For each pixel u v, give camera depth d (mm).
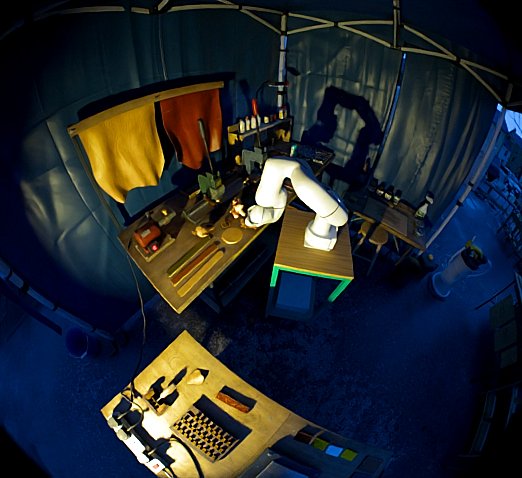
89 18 223
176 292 689
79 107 475
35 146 379
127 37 427
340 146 1575
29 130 318
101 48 379
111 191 742
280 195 680
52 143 447
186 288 700
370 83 1034
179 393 484
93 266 883
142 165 831
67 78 348
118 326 1205
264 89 1369
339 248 858
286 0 747
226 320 1362
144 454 249
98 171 654
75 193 647
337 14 743
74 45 269
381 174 1455
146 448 282
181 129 940
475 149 695
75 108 461
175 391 487
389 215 1259
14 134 261
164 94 709
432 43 462
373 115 1200
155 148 861
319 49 1067
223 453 321
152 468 221
